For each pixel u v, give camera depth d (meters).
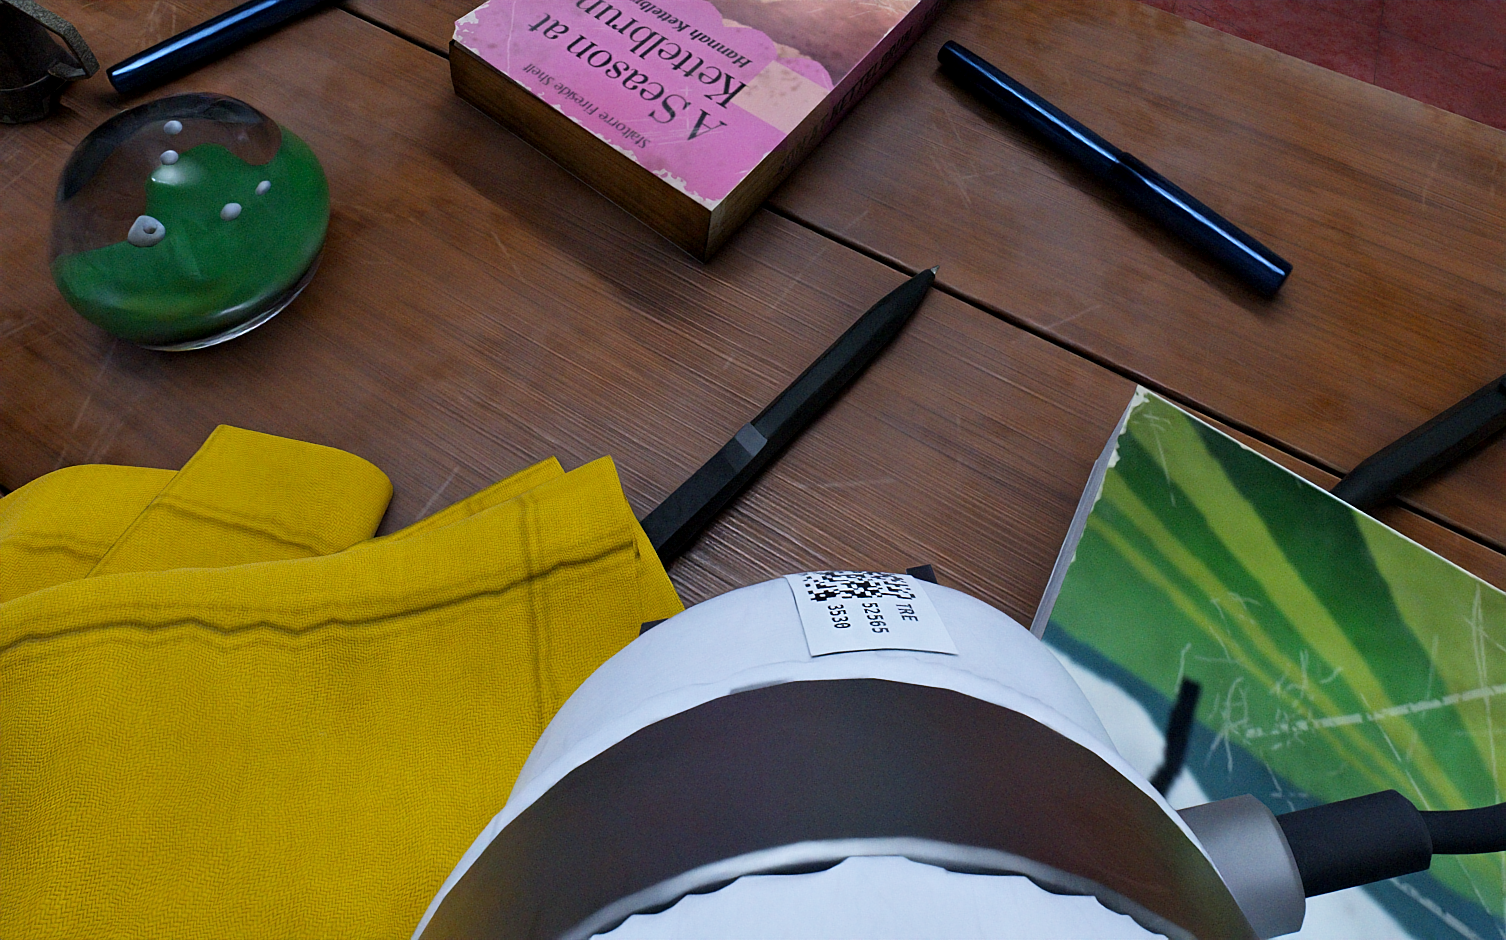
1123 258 0.334
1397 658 0.214
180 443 0.268
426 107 0.361
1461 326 0.323
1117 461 0.238
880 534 0.263
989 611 0.127
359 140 0.348
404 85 0.368
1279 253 0.340
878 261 0.330
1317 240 0.345
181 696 0.194
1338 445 0.290
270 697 0.203
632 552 0.233
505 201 0.333
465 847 0.192
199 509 0.251
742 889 0.060
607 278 0.314
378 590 0.223
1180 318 0.318
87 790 0.179
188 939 0.171
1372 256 0.341
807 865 0.063
